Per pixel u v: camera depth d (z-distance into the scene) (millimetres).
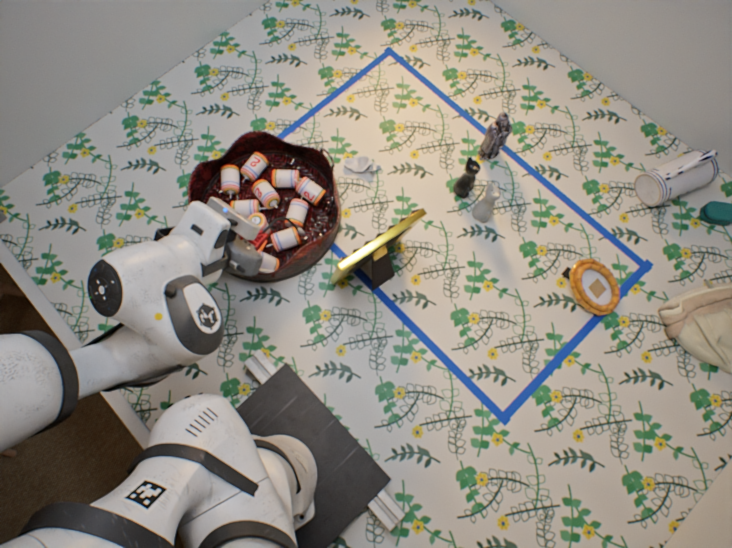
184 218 691
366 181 1103
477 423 935
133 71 1134
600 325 994
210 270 690
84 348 616
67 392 476
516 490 897
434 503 891
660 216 1070
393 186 1098
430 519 883
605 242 1051
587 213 1073
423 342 985
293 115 1161
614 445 921
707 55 958
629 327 992
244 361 976
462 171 1109
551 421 935
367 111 1163
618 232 1058
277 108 1167
